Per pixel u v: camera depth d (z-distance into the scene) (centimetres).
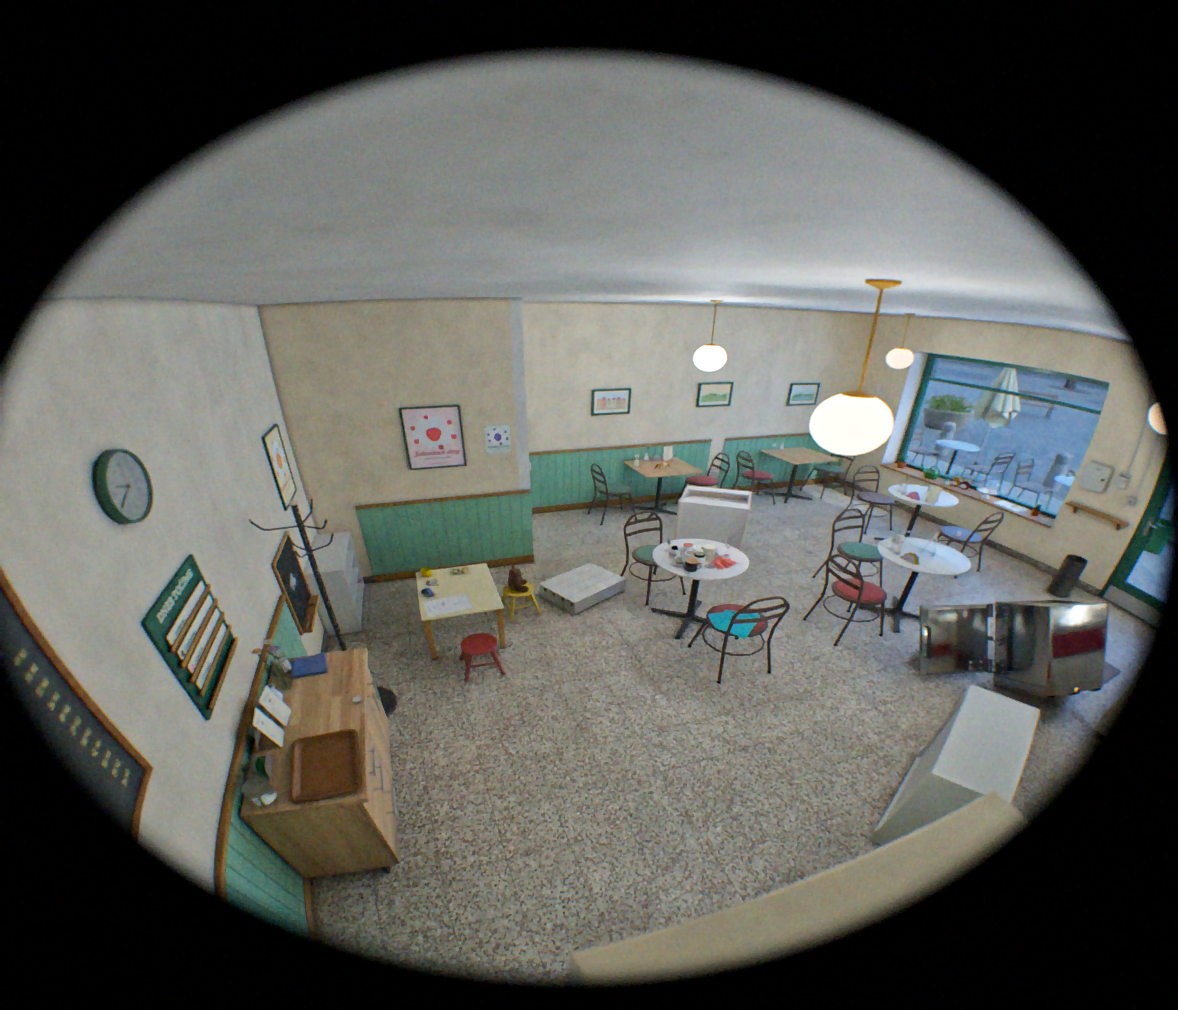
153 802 113.1
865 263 100.6
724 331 564.0
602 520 581.9
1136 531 377.5
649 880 204.7
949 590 441.2
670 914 188.0
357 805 170.6
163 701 137.5
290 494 346.2
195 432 200.5
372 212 56.7
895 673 336.9
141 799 105.8
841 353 625.0
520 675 341.3
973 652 320.1
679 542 394.5
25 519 94.1
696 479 616.5
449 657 358.8
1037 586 442.8
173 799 123.8
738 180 42.9
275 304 322.1
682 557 359.8
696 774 262.9
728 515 453.0
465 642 337.5
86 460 121.9
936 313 396.9
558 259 115.6
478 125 29.4
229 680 189.3
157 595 149.5
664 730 294.3
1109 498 400.0
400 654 361.3
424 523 441.3
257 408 298.2
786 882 199.7
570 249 97.3
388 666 348.3
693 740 286.4
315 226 63.1
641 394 576.2
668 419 603.7
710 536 469.8
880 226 59.3
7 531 87.1
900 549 370.0
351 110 24.6
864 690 322.0
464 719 302.3
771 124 27.7
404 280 173.3
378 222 63.4
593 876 207.1
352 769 181.0
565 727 297.0
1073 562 404.8
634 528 575.0
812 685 328.9
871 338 145.7
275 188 41.6
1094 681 271.2
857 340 621.5
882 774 255.9
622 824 233.9
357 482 405.9
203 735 155.8
